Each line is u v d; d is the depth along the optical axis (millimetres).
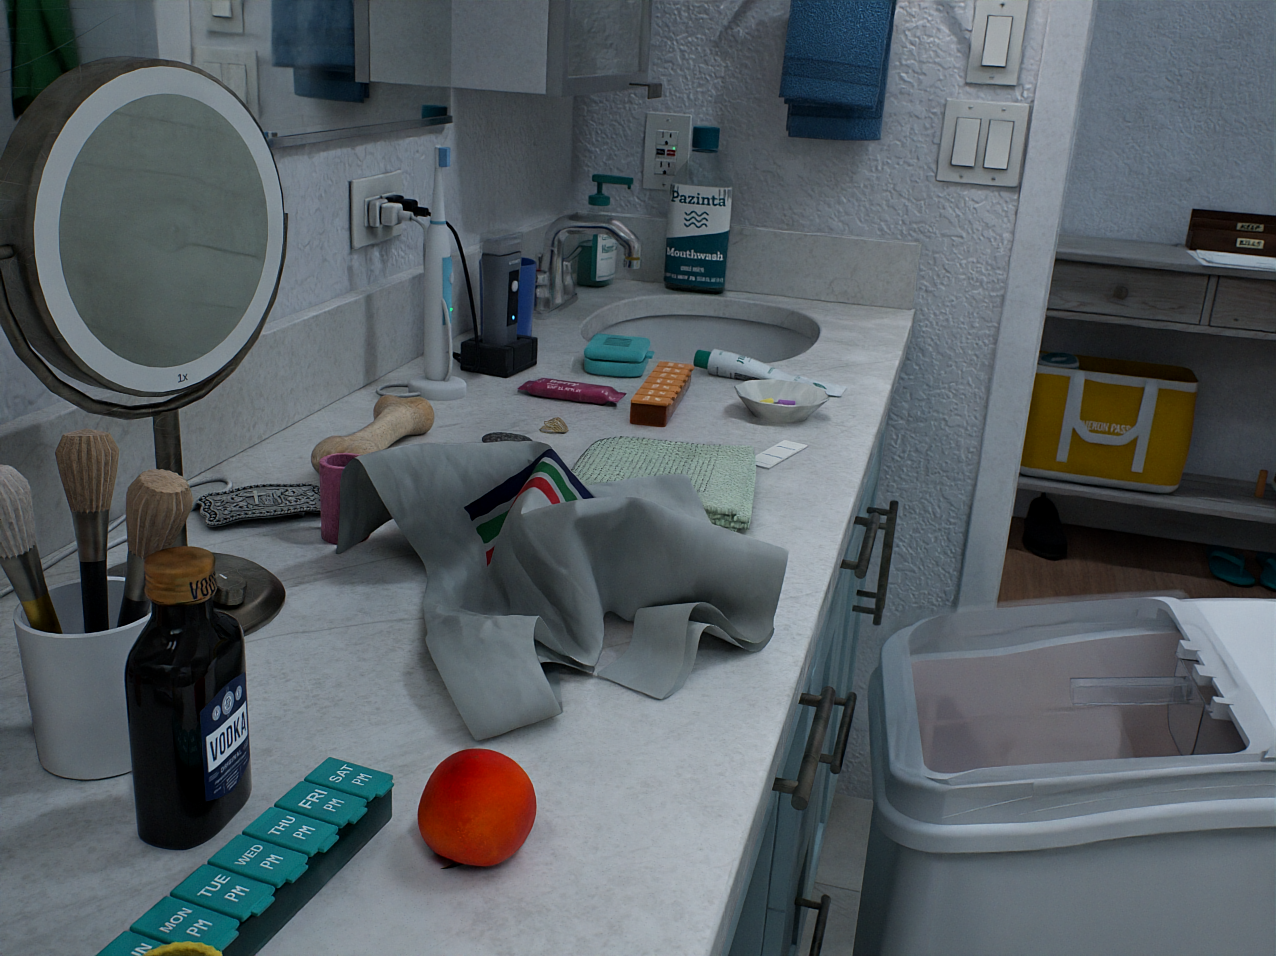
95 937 546
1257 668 1239
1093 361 3331
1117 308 3063
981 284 1897
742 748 720
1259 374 3322
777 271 1951
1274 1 3054
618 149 1979
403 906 577
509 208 1770
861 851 2074
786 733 778
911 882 1208
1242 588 3197
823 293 1942
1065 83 1771
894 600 2088
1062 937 1194
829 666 1474
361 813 599
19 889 573
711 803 667
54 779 654
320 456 1069
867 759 2192
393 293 1400
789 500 1107
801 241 1927
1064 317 3103
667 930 572
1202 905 1162
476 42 1494
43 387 911
